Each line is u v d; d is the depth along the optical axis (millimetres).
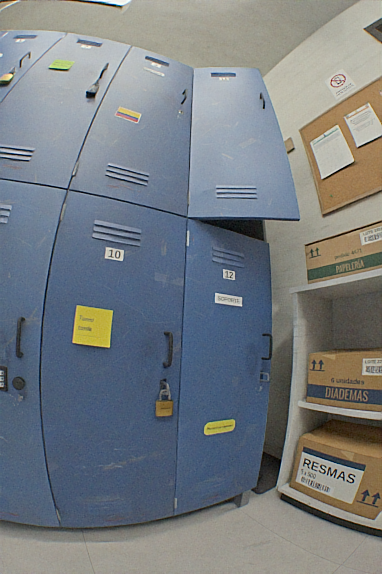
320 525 332
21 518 238
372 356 451
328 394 537
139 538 362
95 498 347
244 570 221
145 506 389
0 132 398
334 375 538
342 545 202
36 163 440
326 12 586
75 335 425
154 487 415
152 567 244
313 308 726
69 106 499
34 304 400
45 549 212
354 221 761
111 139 543
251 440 566
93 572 185
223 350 577
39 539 242
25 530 254
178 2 749
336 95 781
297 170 1057
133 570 223
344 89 728
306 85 958
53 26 782
